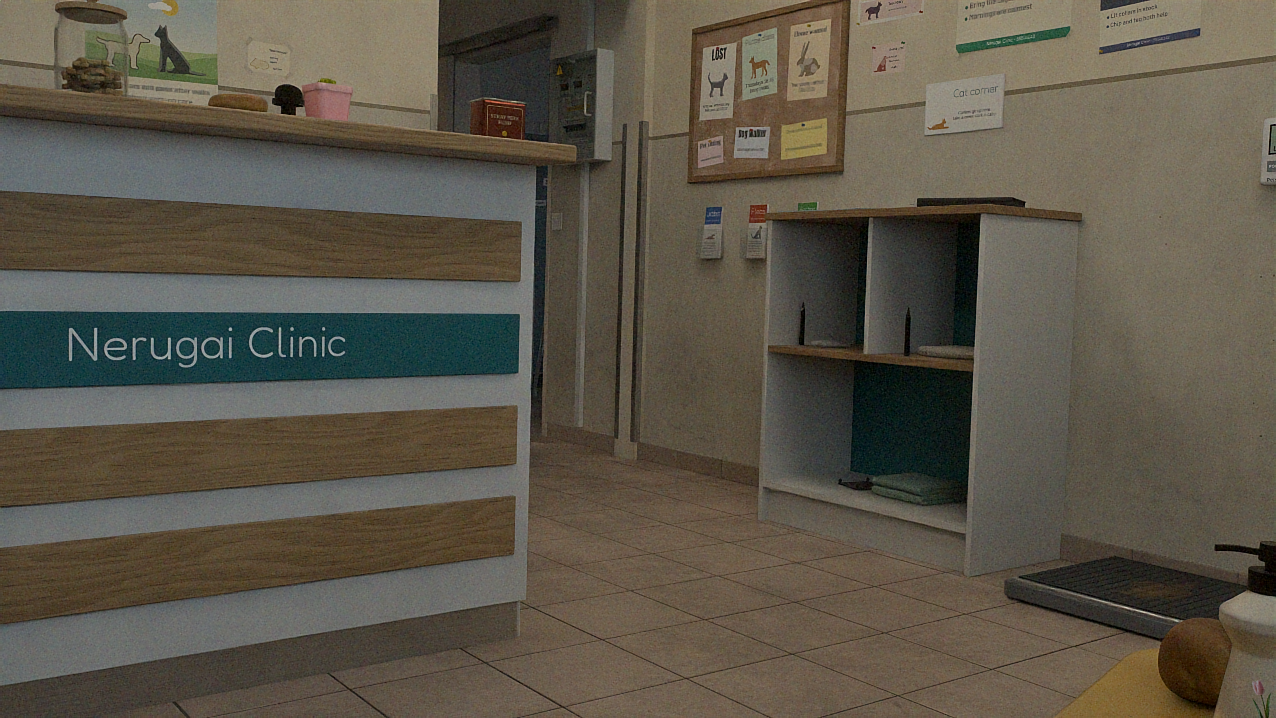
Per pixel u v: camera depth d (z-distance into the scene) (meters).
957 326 3.860
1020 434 3.412
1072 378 3.536
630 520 3.950
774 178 4.563
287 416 2.266
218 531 2.200
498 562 2.580
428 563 2.465
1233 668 0.892
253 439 2.227
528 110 8.779
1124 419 3.404
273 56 4.173
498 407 2.540
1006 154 3.712
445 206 2.446
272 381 2.254
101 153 2.048
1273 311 3.066
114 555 2.093
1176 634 1.045
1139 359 3.364
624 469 4.990
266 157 2.218
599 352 5.536
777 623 2.813
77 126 2.022
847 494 3.772
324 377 2.302
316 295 2.294
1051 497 3.524
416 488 2.450
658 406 5.176
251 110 2.116
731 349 4.780
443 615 2.531
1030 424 3.437
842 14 4.239
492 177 2.507
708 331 4.894
